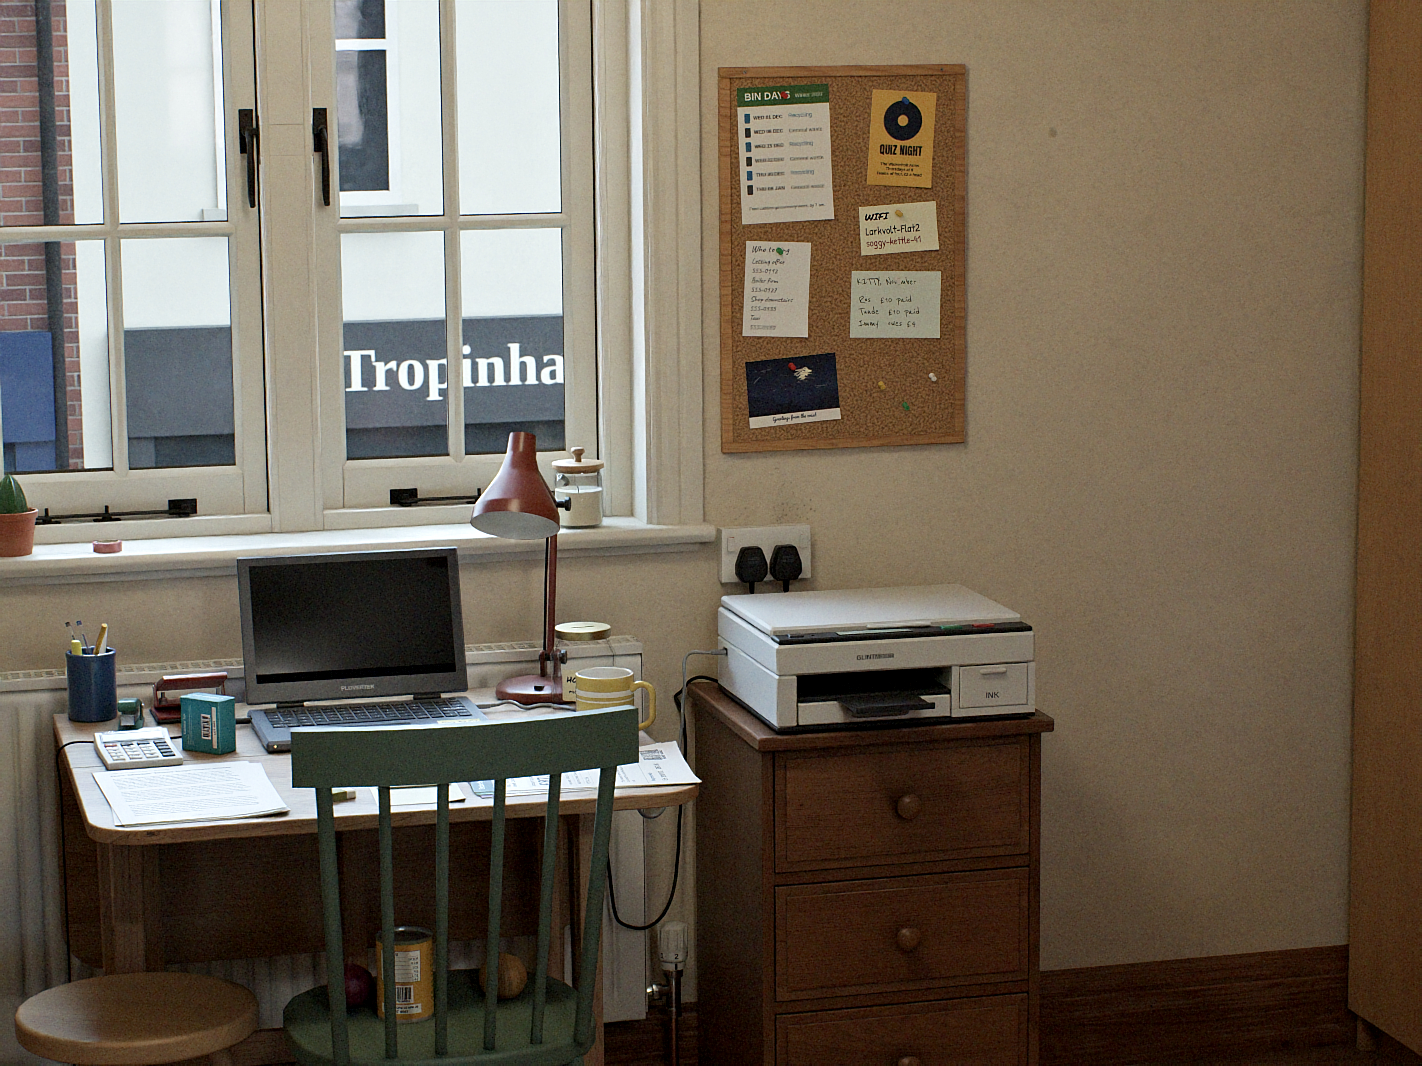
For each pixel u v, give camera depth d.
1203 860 5.490
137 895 4.542
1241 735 5.474
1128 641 5.396
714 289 5.126
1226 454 5.391
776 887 4.854
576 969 4.728
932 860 4.911
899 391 5.217
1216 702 5.453
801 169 5.120
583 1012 4.196
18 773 4.865
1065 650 5.370
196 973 4.972
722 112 5.072
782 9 5.088
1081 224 5.267
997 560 5.315
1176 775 5.454
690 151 5.064
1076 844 5.426
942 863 4.919
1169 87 5.270
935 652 4.843
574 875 4.703
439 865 4.053
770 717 4.829
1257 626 5.452
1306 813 5.527
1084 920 5.450
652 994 5.193
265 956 4.946
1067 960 5.453
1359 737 5.456
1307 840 5.535
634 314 5.164
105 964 4.808
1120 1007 5.469
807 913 4.868
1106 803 5.429
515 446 4.688
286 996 5.013
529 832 5.023
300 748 3.984
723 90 5.067
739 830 4.962
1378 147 5.284
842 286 5.167
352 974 4.327
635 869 5.127
